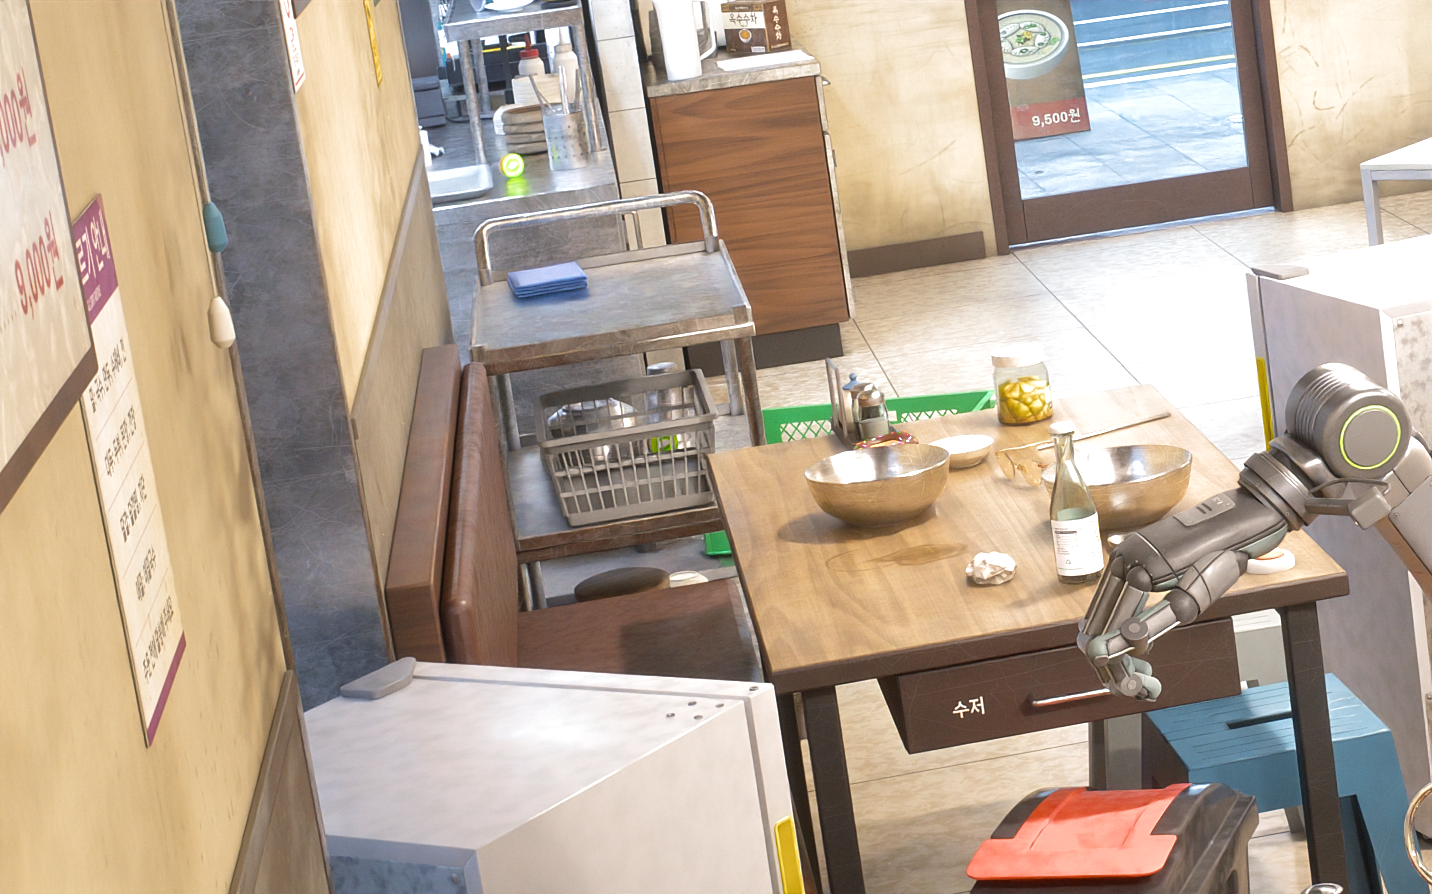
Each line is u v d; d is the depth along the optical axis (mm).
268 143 3415
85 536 1749
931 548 4184
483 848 2842
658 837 3056
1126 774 4613
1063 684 3814
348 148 4167
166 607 1983
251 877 2138
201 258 2450
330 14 4223
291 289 3445
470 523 3999
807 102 8986
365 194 4348
